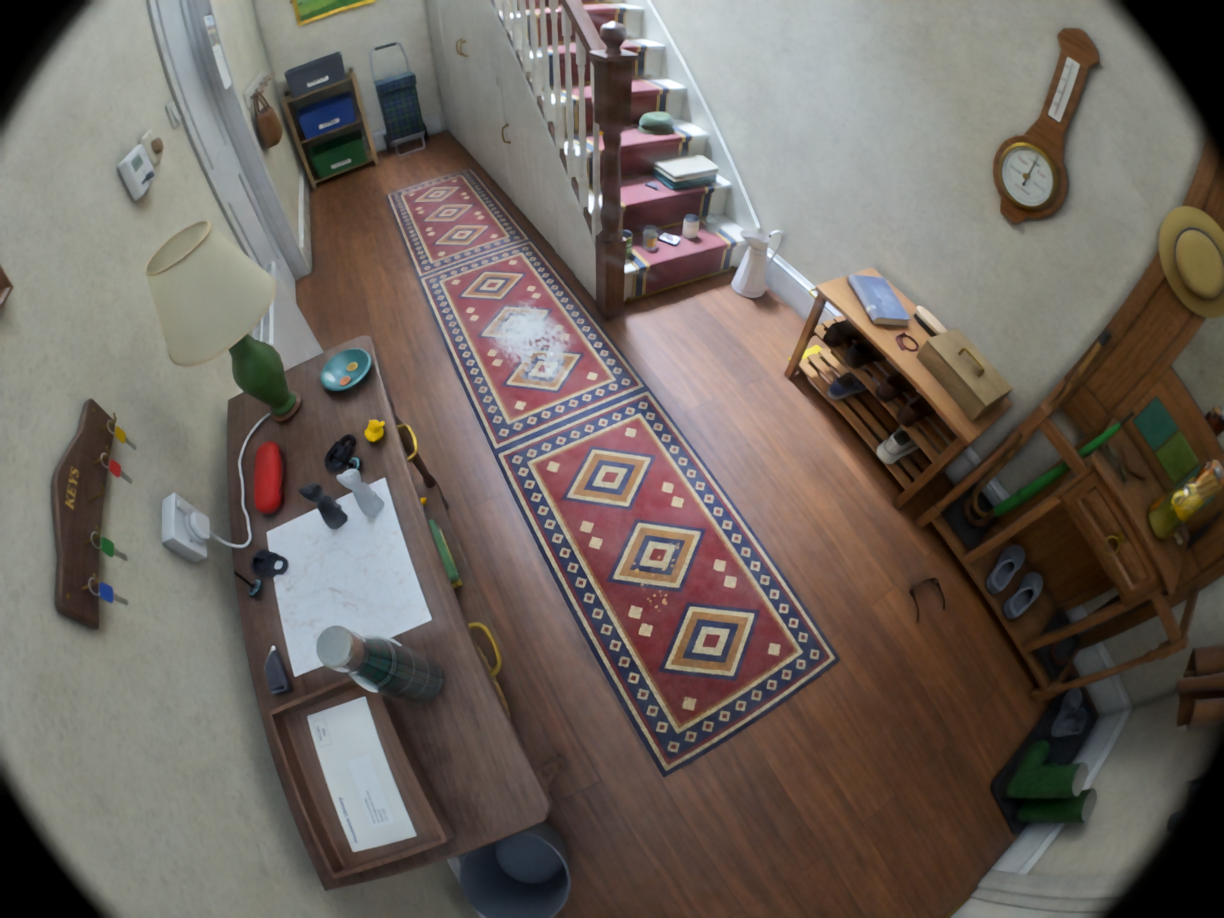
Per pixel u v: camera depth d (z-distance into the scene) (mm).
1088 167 720
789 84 1573
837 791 1127
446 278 2364
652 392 1937
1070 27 477
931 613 1420
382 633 661
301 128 2964
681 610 1464
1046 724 1120
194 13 969
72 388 402
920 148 1237
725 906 953
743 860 1033
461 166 3171
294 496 787
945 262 1380
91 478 401
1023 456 1352
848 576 1514
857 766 1164
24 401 291
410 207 2830
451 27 2369
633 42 2026
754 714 1277
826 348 2104
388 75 3005
